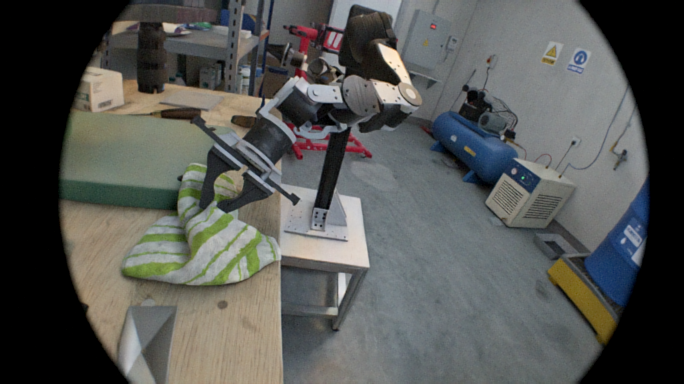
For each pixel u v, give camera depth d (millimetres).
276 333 258
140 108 607
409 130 4510
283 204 1092
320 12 3563
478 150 2951
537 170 2299
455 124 3436
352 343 1134
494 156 2765
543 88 2807
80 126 397
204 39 939
